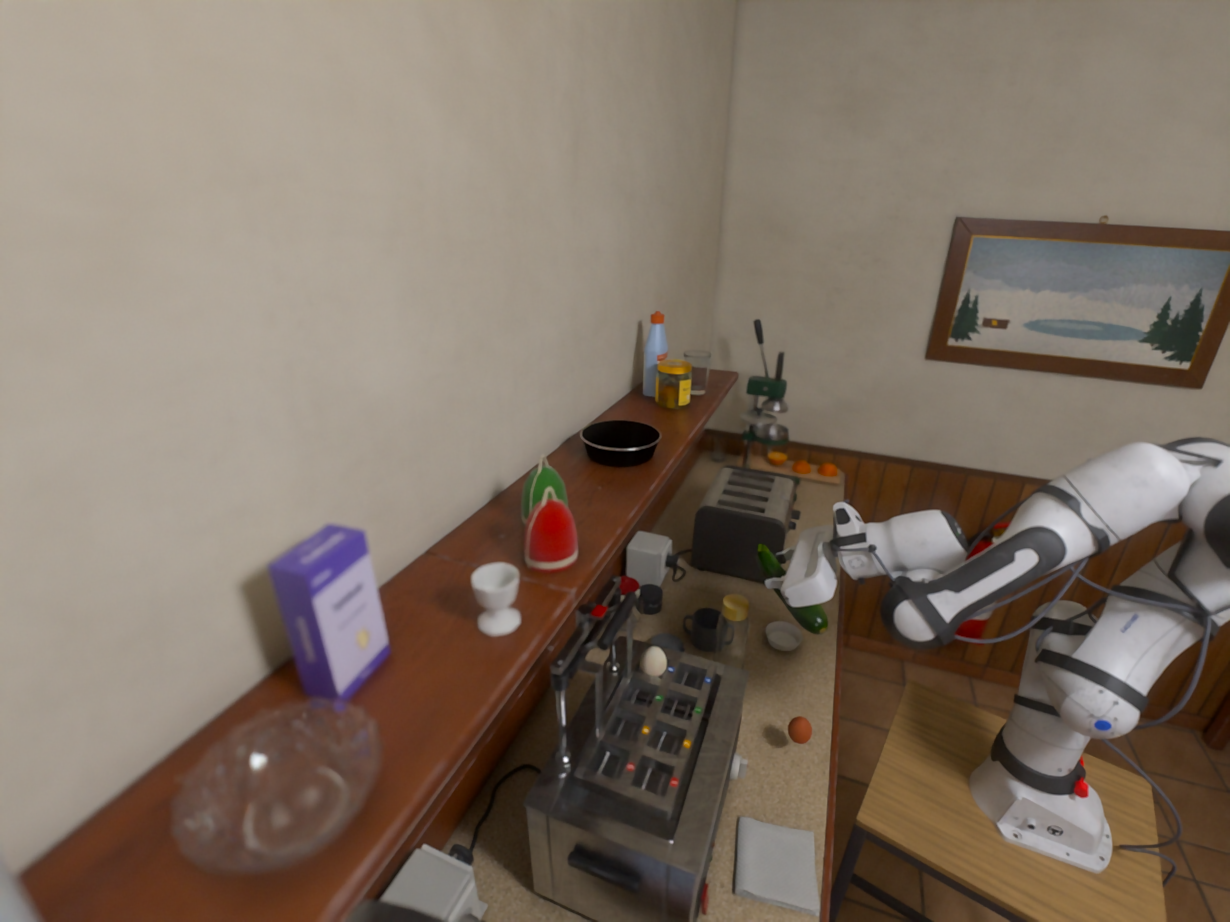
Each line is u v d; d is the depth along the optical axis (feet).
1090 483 2.334
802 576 3.047
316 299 1.733
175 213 1.313
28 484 1.130
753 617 4.631
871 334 6.712
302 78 1.554
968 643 7.704
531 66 2.594
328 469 1.888
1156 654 2.426
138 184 1.229
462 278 2.392
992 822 3.102
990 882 2.804
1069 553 2.339
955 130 5.663
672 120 4.585
